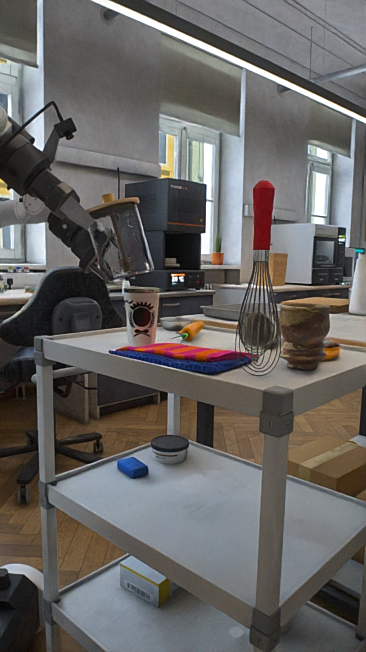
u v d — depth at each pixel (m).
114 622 1.013
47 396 0.997
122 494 0.999
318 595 1.254
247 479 1.078
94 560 1.661
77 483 1.043
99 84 3.569
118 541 0.861
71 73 3.403
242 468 1.135
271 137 5.043
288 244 4.869
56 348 0.941
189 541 0.834
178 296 3.454
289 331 0.754
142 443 2.744
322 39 4.995
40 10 3.228
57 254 3.492
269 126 5.000
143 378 0.775
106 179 3.707
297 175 5.439
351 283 5.570
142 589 1.084
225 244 5.038
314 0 4.230
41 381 0.987
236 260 4.951
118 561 1.218
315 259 4.701
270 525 0.627
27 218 1.301
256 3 4.312
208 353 0.817
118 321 2.205
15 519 1.912
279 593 0.654
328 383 0.695
